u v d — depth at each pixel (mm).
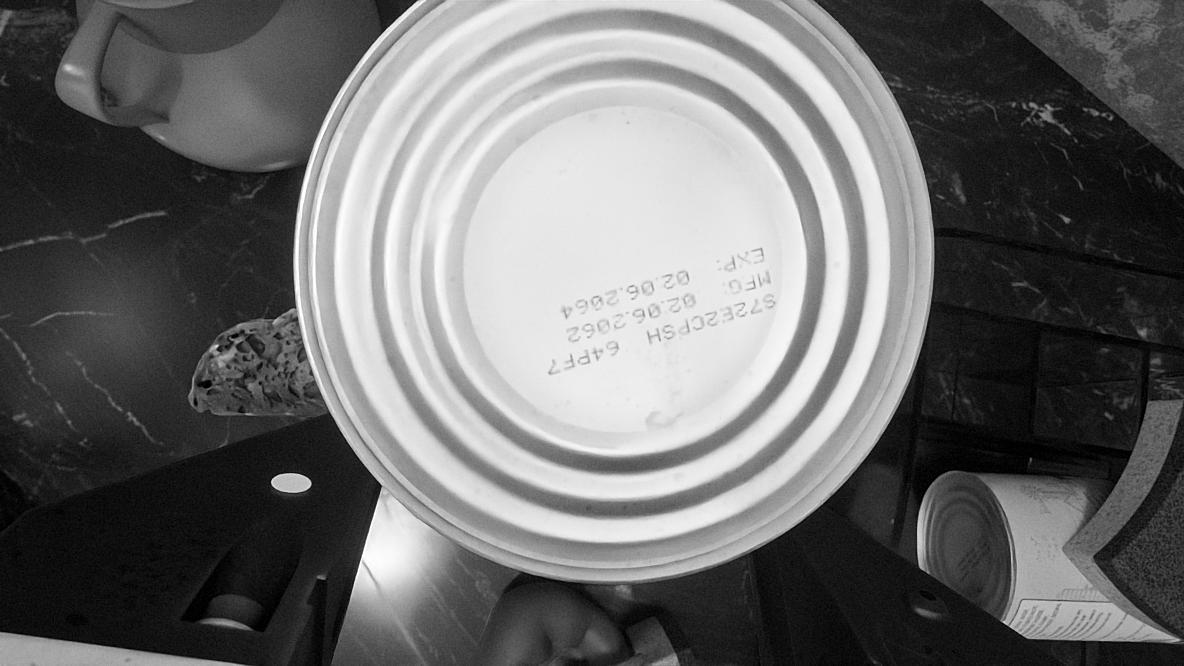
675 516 93
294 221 447
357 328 85
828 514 123
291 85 348
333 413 83
